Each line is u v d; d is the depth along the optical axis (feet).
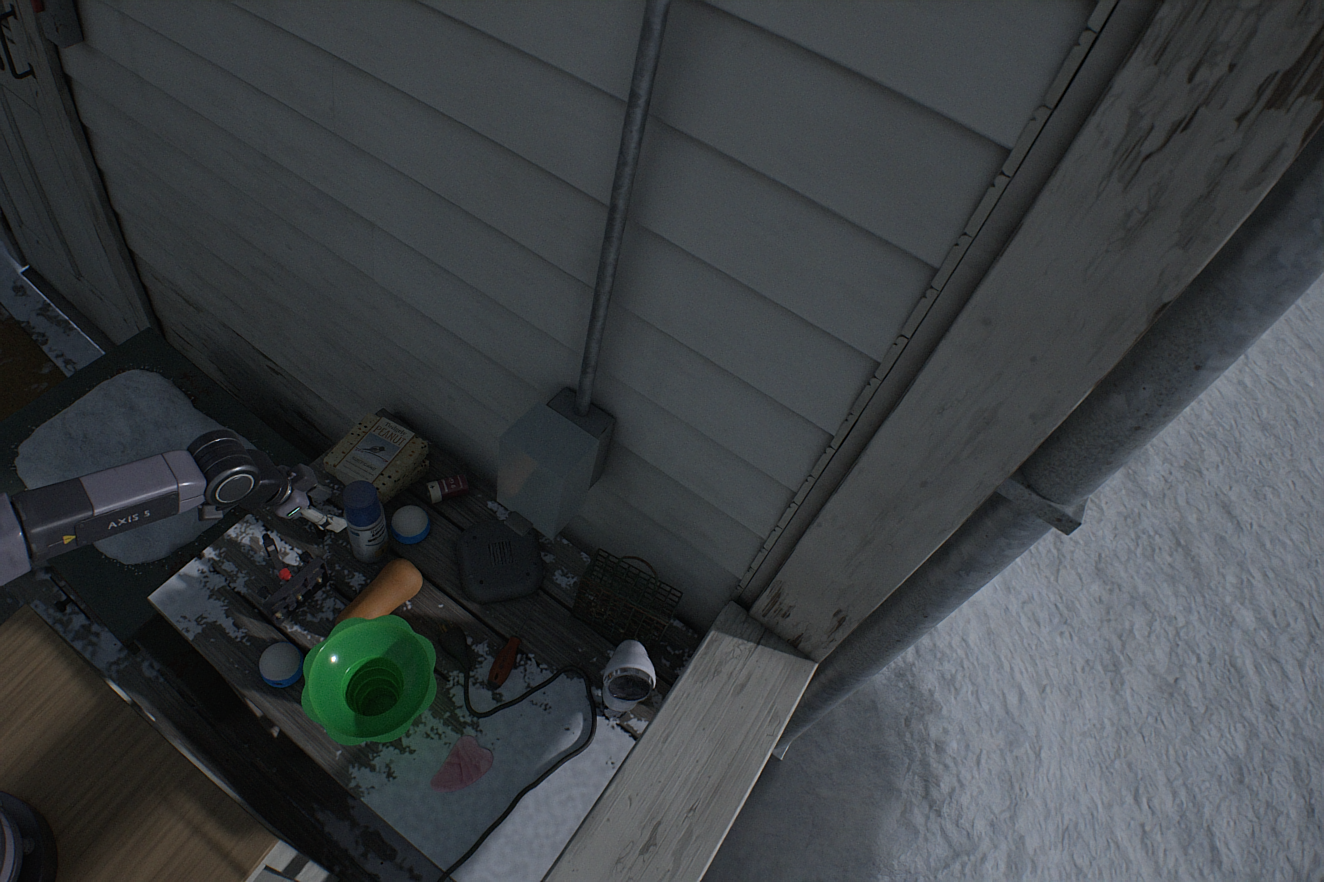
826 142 1.773
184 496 2.229
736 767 2.733
